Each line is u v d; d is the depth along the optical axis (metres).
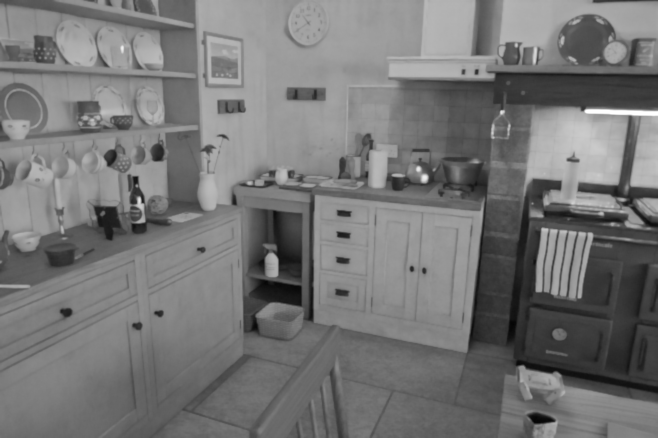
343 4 3.296
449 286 2.849
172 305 2.177
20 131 1.687
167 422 2.231
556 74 2.532
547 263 2.457
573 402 1.189
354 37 3.318
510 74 2.609
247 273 3.439
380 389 2.522
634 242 2.289
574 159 2.540
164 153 2.316
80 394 1.740
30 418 1.557
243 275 3.425
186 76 2.429
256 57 3.470
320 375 1.071
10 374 1.469
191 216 2.379
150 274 2.011
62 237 1.981
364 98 3.375
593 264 2.415
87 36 2.094
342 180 3.138
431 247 2.831
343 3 3.295
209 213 2.450
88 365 1.762
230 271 2.599
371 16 3.244
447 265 2.827
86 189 2.202
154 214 2.386
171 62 2.536
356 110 3.414
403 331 3.017
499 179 2.785
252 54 3.416
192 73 2.472
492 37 3.001
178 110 2.584
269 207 3.244
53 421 1.642
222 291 2.547
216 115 3.099
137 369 1.996
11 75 1.818
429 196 2.781
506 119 2.630
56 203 1.970
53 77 1.984
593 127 2.895
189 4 2.423
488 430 2.219
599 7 2.425
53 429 1.645
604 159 2.910
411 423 2.261
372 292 3.043
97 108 2.000
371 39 3.279
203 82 2.941
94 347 1.780
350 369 2.704
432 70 2.754
